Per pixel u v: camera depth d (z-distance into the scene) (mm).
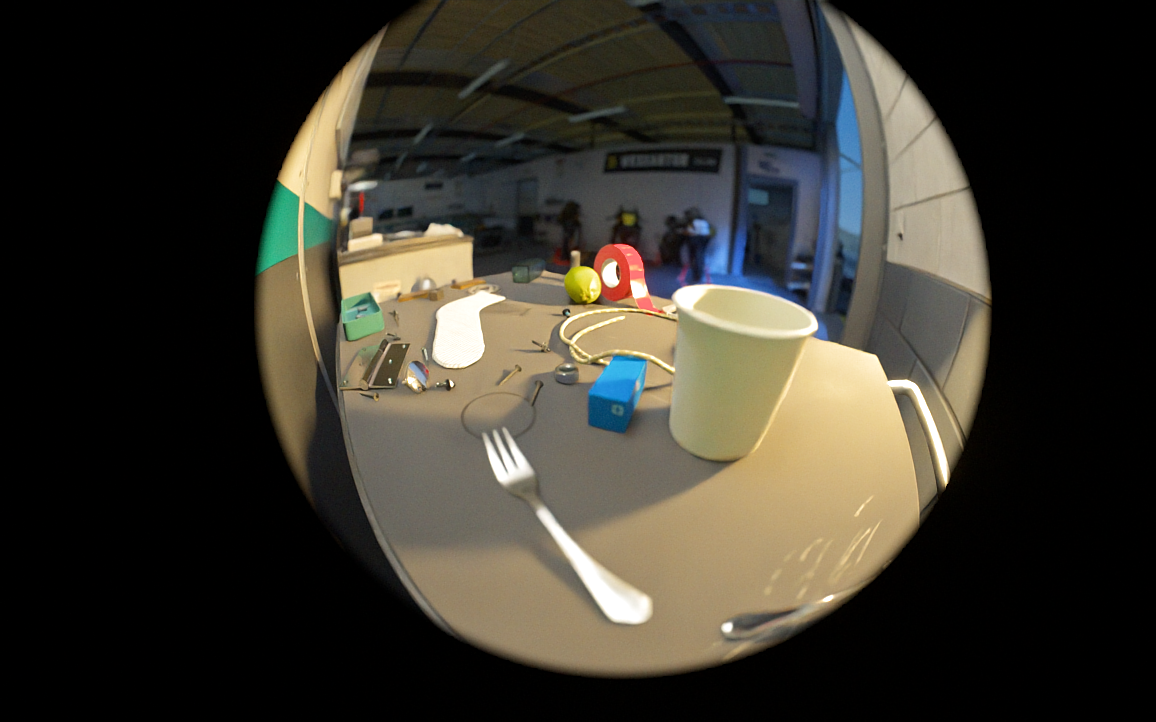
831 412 209
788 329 189
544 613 61
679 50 3283
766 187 8326
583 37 2432
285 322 107
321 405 172
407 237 695
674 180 5966
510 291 529
